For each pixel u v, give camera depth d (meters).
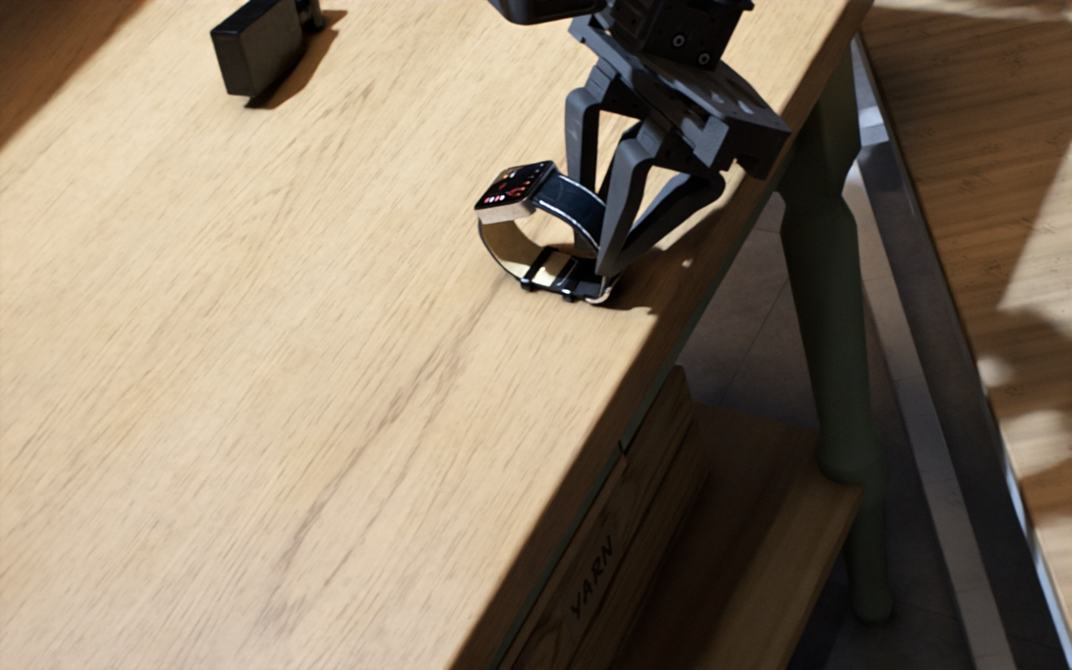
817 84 0.888
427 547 0.702
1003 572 1.529
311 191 0.901
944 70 1.129
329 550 0.714
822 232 1.122
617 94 0.735
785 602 1.269
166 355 0.834
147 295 0.872
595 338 0.766
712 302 1.875
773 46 0.890
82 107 1.022
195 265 0.881
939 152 1.071
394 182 0.889
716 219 0.805
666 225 0.728
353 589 0.695
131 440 0.795
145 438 0.794
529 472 0.717
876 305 1.624
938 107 1.103
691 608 1.287
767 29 0.902
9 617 0.733
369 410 0.769
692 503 1.350
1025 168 1.041
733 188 0.817
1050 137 1.055
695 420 1.321
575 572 1.157
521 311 0.791
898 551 1.574
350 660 0.669
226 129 0.965
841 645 1.517
